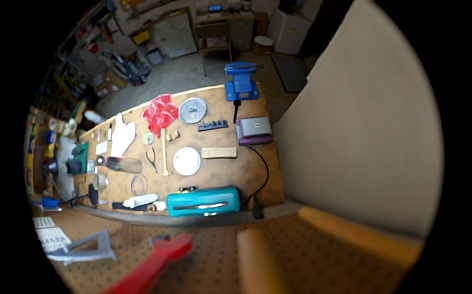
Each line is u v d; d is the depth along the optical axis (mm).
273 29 1408
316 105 301
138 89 1656
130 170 471
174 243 161
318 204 347
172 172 549
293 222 262
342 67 161
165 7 752
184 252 152
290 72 1668
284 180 645
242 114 592
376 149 134
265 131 479
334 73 192
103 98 1683
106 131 592
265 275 70
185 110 593
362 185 173
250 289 59
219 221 422
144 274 77
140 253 156
